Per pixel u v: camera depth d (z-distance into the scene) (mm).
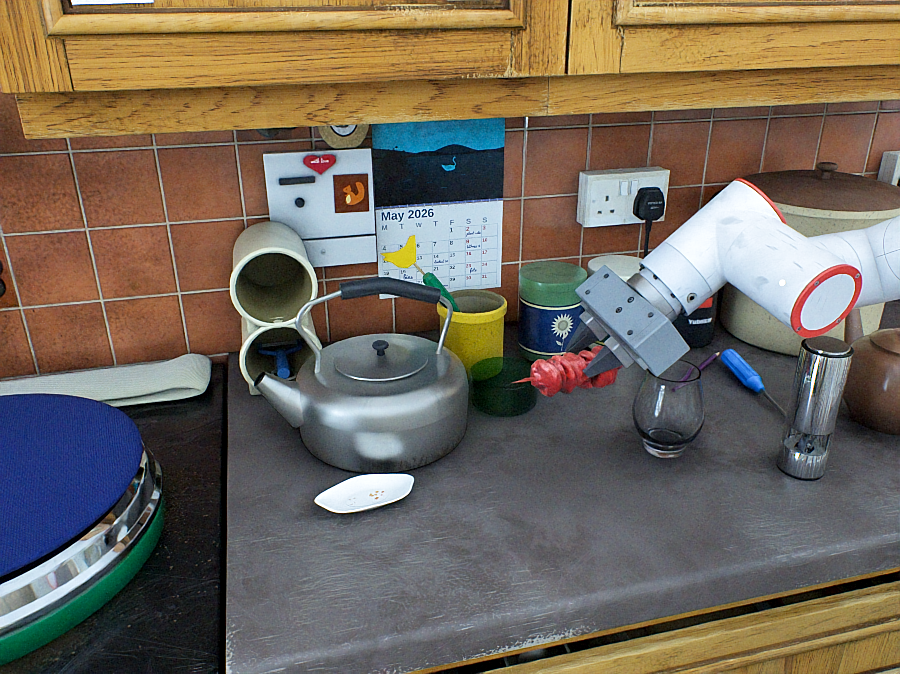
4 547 688
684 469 924
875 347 982
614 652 815
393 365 939
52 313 1132
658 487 891
